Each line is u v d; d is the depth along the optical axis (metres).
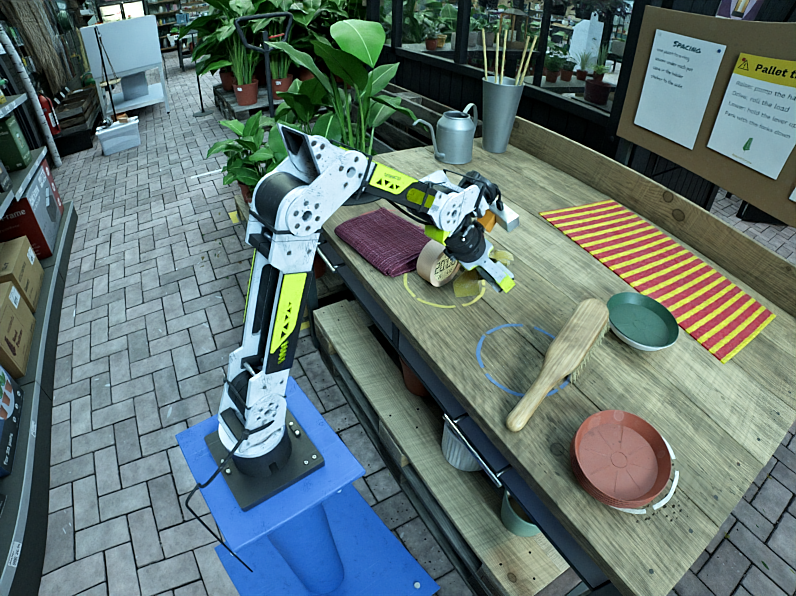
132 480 1.274
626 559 0.462
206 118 4.552
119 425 1.446
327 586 0.997
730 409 0.645
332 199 0.418
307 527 0.692
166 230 2.572
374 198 1.207
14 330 1.412
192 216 2.714
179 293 2.086
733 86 0.834
